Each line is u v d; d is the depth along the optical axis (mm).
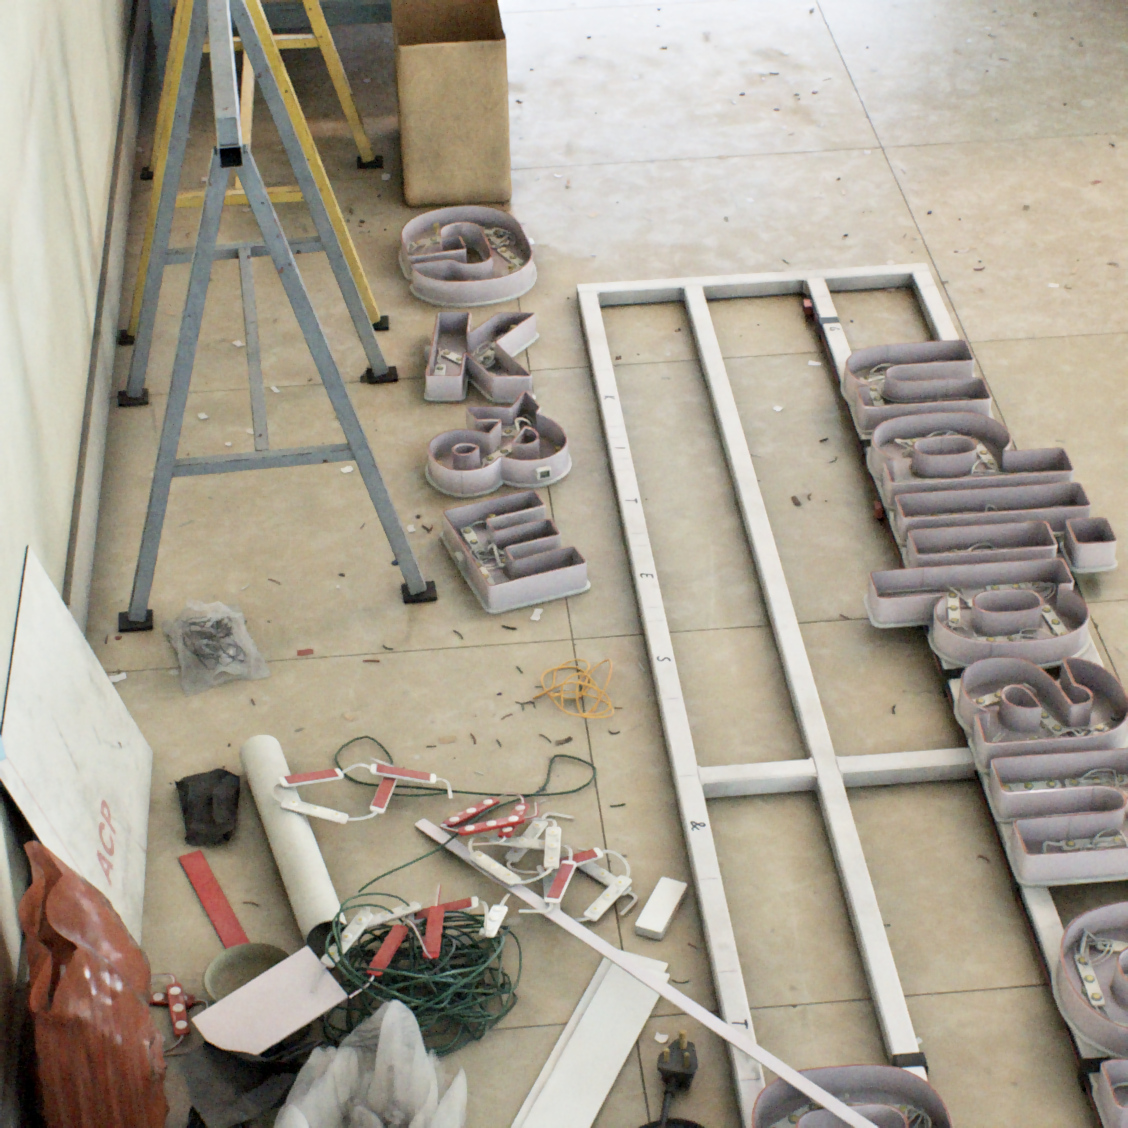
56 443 2824
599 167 3838
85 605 2903
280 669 2829
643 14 4311
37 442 2673
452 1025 2374
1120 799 2536
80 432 3050
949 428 3140
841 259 3586
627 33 4247
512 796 2643
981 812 2608
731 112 3988
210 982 2396
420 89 3631
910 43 4192
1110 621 2873
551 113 3997
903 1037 2317
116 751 2593
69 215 3090
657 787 2650
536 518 3024
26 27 2814
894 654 2830
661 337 3416
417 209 3736
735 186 3778
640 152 3878
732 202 3736
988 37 4206
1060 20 4257
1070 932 2384
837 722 2733
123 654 2857
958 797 2628
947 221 3674
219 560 3005
